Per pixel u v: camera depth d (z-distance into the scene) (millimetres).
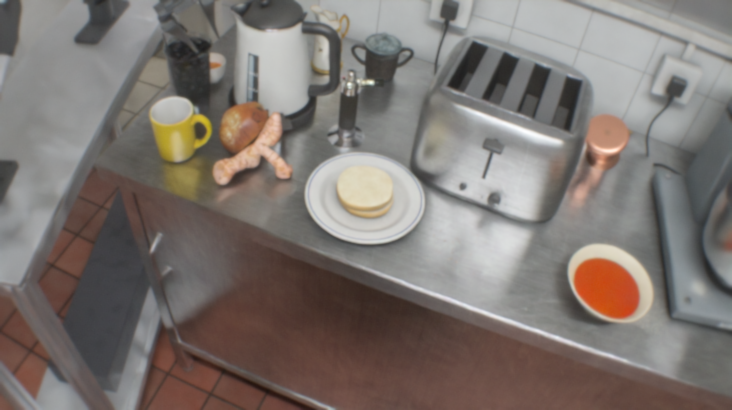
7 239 916
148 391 1659
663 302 940
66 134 1099
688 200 1067
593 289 895
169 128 989
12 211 957
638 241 1030
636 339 887
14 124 1106
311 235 972
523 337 910
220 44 1319
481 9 1200
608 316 862
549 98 971
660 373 847
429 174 1048
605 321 906
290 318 1224
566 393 1043
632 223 1059
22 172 1021
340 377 1333
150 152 1067
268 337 1329
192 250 1187
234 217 982
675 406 987
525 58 1047
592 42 1151
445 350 1087
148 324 1648
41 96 1171
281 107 1102
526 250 992
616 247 1015
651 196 1114
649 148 1217
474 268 957
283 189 1035
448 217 1026
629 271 923
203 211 1004
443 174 1030
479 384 1130
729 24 998
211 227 1097
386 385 1276
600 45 1148
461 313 926
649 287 886
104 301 1568
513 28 1202
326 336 1219
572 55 1190
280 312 1223
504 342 1001
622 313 867
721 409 944
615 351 869
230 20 1469
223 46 1314
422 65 1329
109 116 1177
